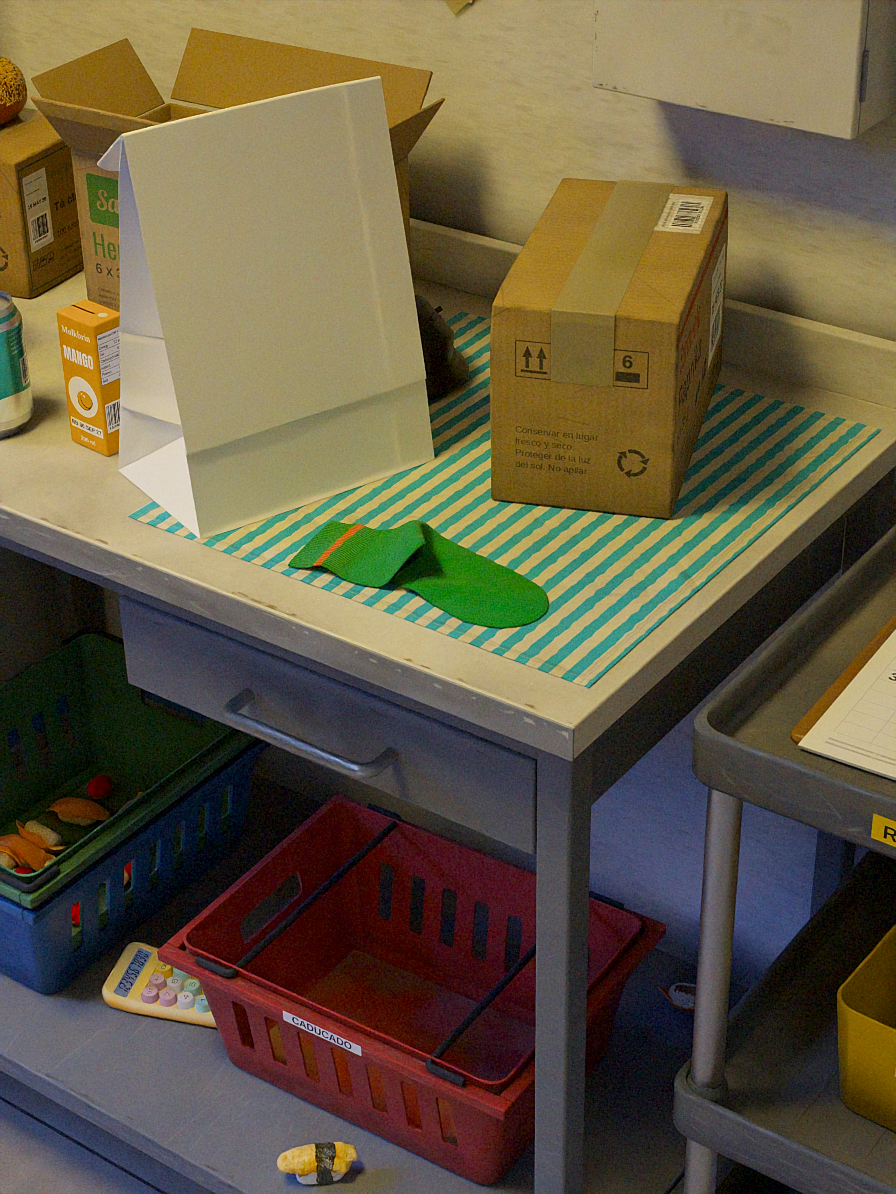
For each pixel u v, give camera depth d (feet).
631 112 6.197
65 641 8.196
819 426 5.910
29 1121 7.770
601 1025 6.907
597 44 5.818
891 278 5.936
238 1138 6.841
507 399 5.415
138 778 8.336
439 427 5.947
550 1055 5.442
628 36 5.749
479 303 6.660
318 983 7.433
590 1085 7.012
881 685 5.038
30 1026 7.297
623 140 6.257
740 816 4.933
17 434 5.970
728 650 5.740
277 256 5.361
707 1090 5.360
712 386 6.047
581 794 5.016
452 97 6.556
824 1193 5.213
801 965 5.882
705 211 5.781
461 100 6.540
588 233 5.664
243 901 7.070
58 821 8.121
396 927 7.490
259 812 8.291
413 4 6.485
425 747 5.207
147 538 5.465
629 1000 7.353
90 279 6.566
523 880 7.091
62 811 8.068
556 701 4.812
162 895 7.746
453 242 6.673
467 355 6.336
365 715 5.286
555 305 5.274
